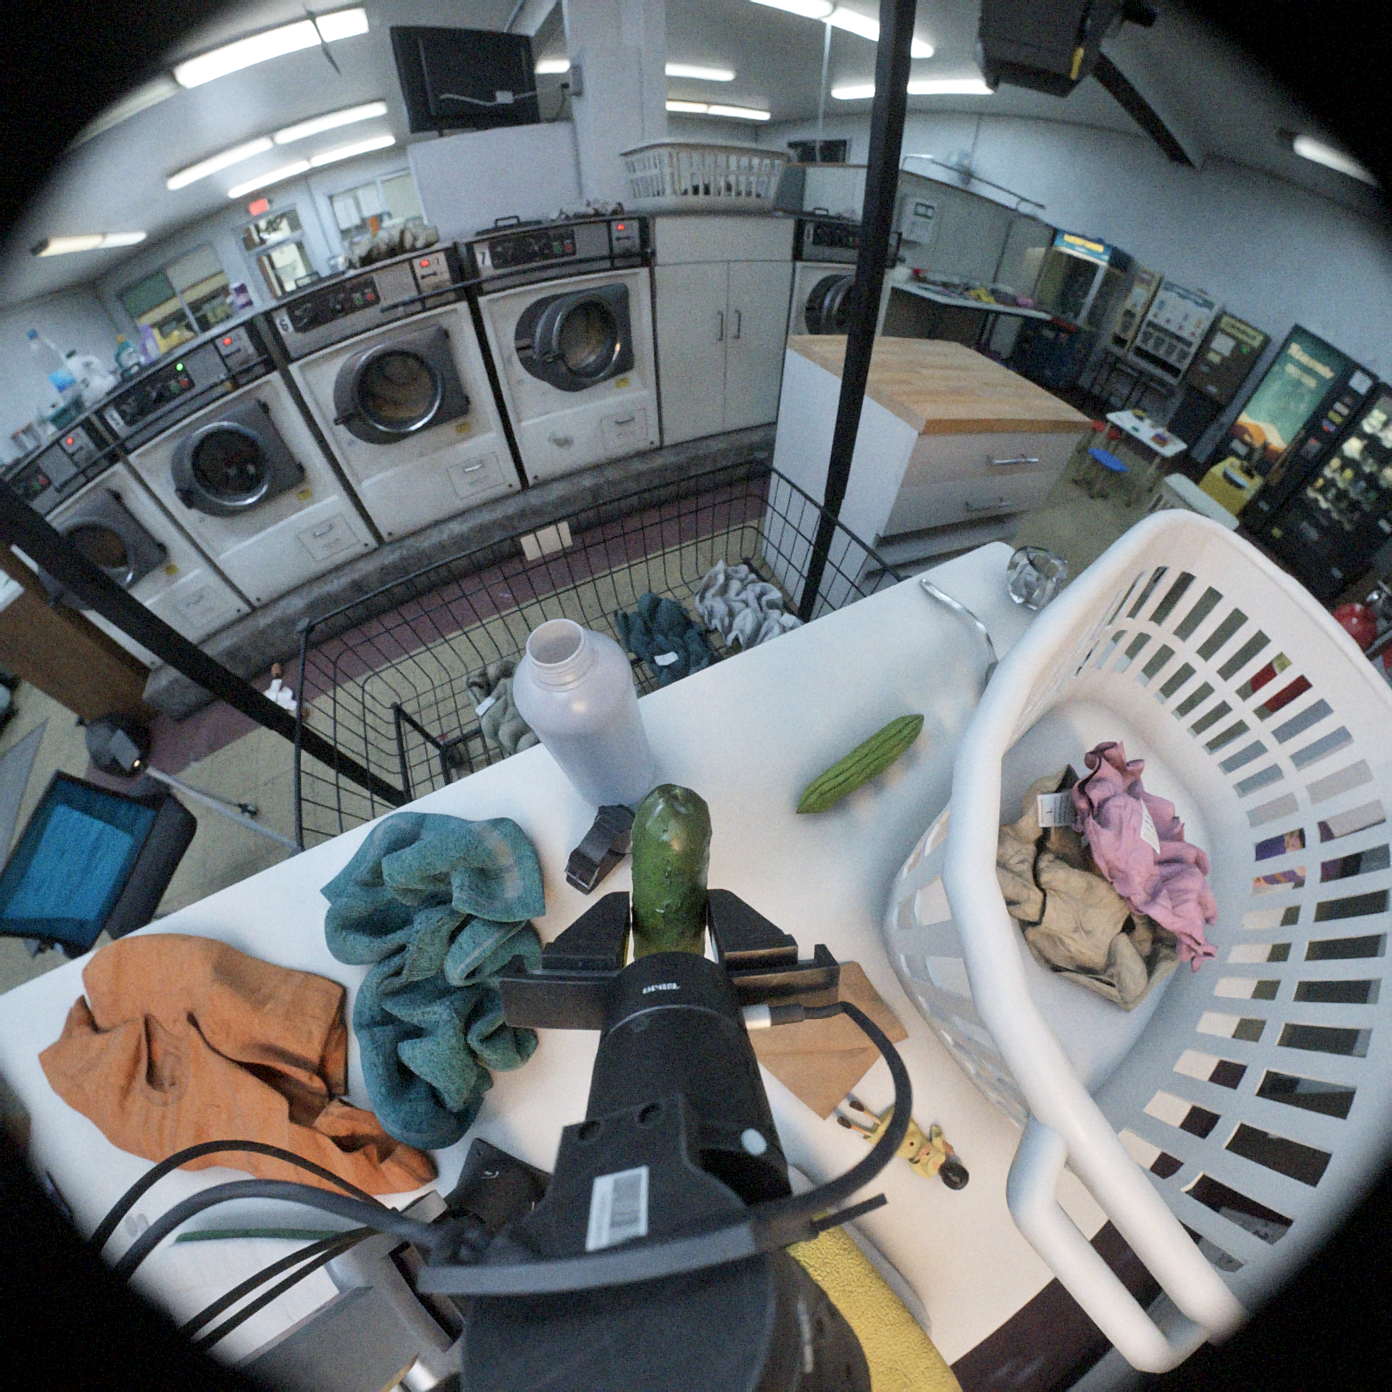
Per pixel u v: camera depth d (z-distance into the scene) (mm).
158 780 679
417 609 1749
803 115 4376
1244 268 1755
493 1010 300
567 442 1747
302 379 1005
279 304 797
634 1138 70
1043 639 201
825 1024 296
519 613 1725
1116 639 1699
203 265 3140
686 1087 91
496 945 312
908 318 3235
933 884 381
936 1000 235
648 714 491
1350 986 579
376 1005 288
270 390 968
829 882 390
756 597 1096
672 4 1405
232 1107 198
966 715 491
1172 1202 110
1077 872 319
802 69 2561
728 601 1139
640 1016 123
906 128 3563
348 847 391
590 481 1851
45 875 344
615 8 767
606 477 1868
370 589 1616
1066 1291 435
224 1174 176
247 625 1407
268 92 1041
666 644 997
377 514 1516
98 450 672
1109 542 2153
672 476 2023
